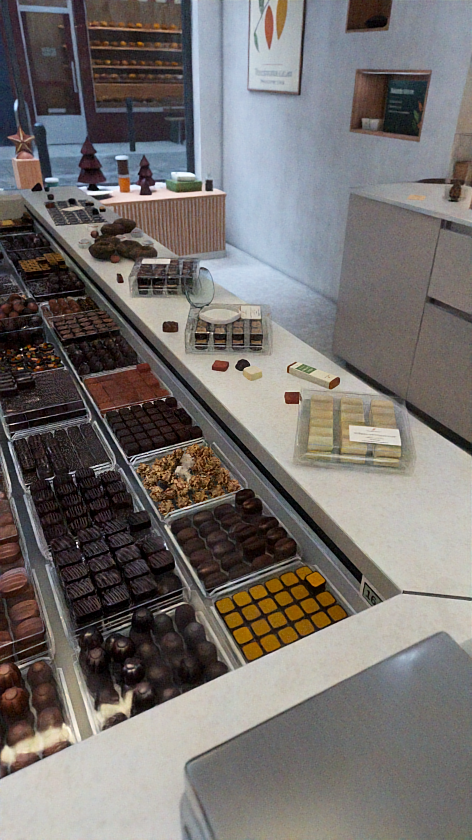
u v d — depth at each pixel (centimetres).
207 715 51.7
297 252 421.8
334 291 392.1
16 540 83.1
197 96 461.3
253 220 469.2
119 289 149.8
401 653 43.9
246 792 35.4
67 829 44.0
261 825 33.9
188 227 455.7
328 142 360.6
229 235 514.6
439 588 64.7
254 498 94.0
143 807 45.3
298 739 38.2
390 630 59.8
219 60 452.2
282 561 85.5
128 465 107.9
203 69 450.0
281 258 444.0
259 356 116.2
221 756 37.2
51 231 209.7
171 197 438.6
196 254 471.2
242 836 33.4
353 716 39.6
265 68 401.8
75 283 181.6
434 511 76.0
